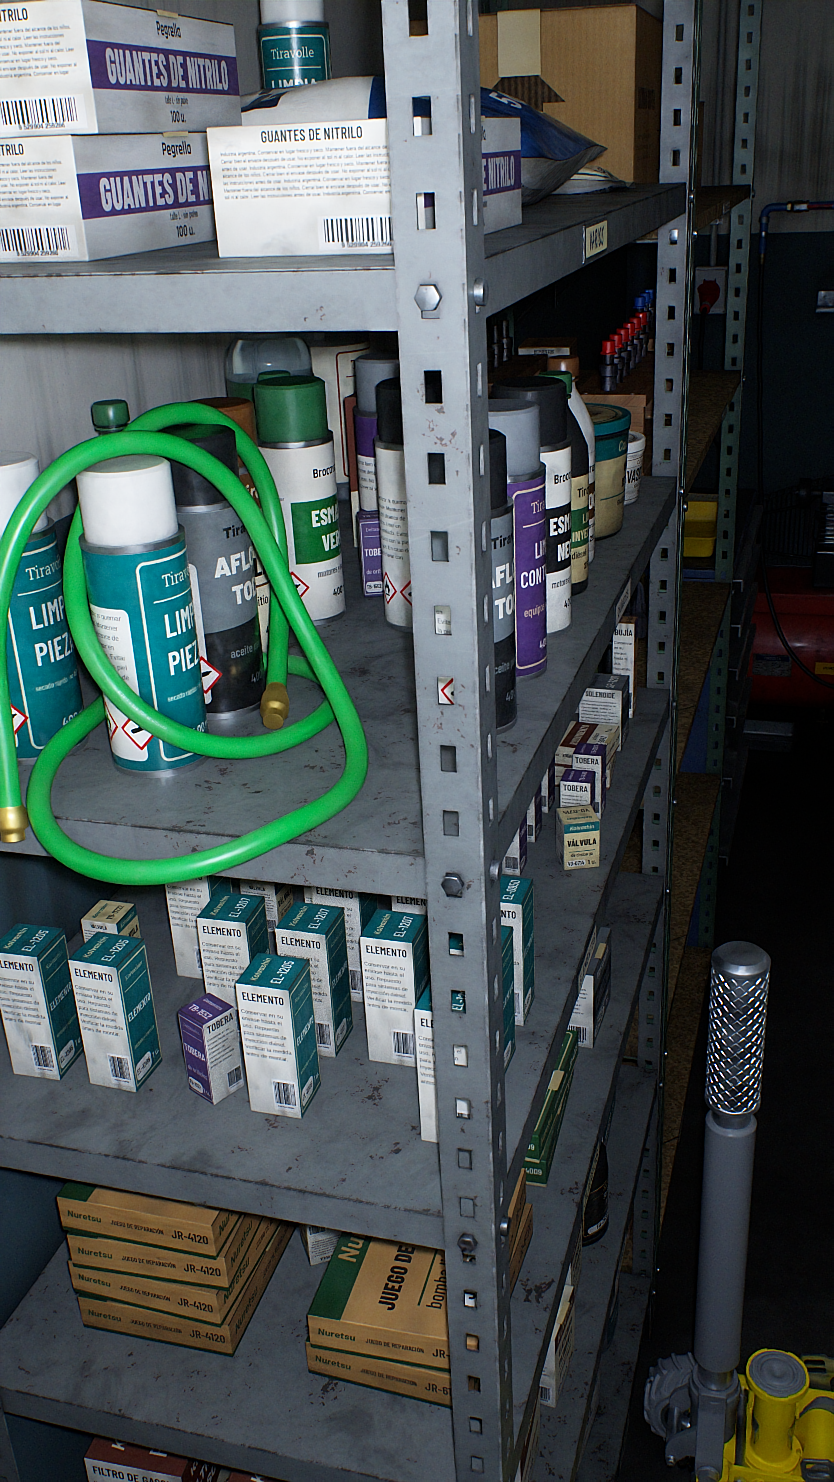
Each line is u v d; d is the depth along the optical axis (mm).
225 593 935
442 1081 833
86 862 785
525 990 1060
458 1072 826
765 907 3266
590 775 1313
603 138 1525
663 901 1786
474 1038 812
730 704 2826
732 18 3635
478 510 686
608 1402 1898
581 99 1514
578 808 1297
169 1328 1122
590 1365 1477
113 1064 1008
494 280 695
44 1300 1182
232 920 1019
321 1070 1028
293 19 1213
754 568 3025
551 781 1399
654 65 1670
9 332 713
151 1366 1113
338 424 1507
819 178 3732
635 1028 1995
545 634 1016
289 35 1215
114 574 828
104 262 745
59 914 1208
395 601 1119
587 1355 1490
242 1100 999
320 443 1095
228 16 1389
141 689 858
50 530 873
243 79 1433
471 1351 923
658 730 1587
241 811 834
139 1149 955
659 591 1661
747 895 3321
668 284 1502
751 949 1481
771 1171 2443
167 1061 1046
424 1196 900
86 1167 963
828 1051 2751
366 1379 1079
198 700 886
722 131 3753
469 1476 976
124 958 977
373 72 1809
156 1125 978
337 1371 1086
